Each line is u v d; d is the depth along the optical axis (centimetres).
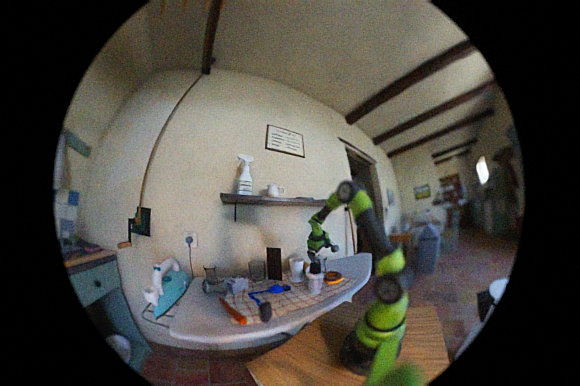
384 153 236.4
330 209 36.7
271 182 76.0
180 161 50.5
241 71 82.8
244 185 57.4
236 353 28.3
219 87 69.5
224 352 25.0
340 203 33.2
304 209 83.4
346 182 28.7
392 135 161.4
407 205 219.6
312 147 101.3
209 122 62.5
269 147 79.3
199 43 32.4
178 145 50.4
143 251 28.1
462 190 125.9
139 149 34.0
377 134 185.2
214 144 62.6
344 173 116.3
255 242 63.3
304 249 76.7
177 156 49.7
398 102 98.4
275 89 99.4
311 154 98.6
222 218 57.8
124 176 26.4
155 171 41.0
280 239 70.7
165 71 38.2
